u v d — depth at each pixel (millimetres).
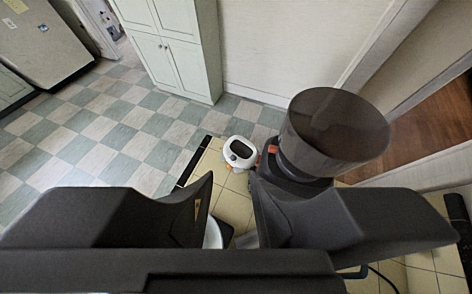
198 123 1745
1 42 1511
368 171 1423
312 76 1426
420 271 332
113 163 1501
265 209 87
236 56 1566
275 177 271
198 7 1060
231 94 1985
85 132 1700
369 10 958
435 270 309
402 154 1509
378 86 1277
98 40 2193
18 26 1570
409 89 1208
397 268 359
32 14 1624
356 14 994
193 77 1588
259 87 1765
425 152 1517
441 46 960
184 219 66
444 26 893
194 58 1385
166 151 1562
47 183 1405
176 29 1223
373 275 354
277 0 1092
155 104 1910
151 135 1667
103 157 1536
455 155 344
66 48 1946
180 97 1969
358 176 1400
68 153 1565
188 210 71
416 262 344
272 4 1121
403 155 1503
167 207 51
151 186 1378
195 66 1456
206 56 1361
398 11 802
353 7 974
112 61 2413
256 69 1595
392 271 357
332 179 264
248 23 1282
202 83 1607
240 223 412
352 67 1119
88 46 2410
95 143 1623
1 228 1220
